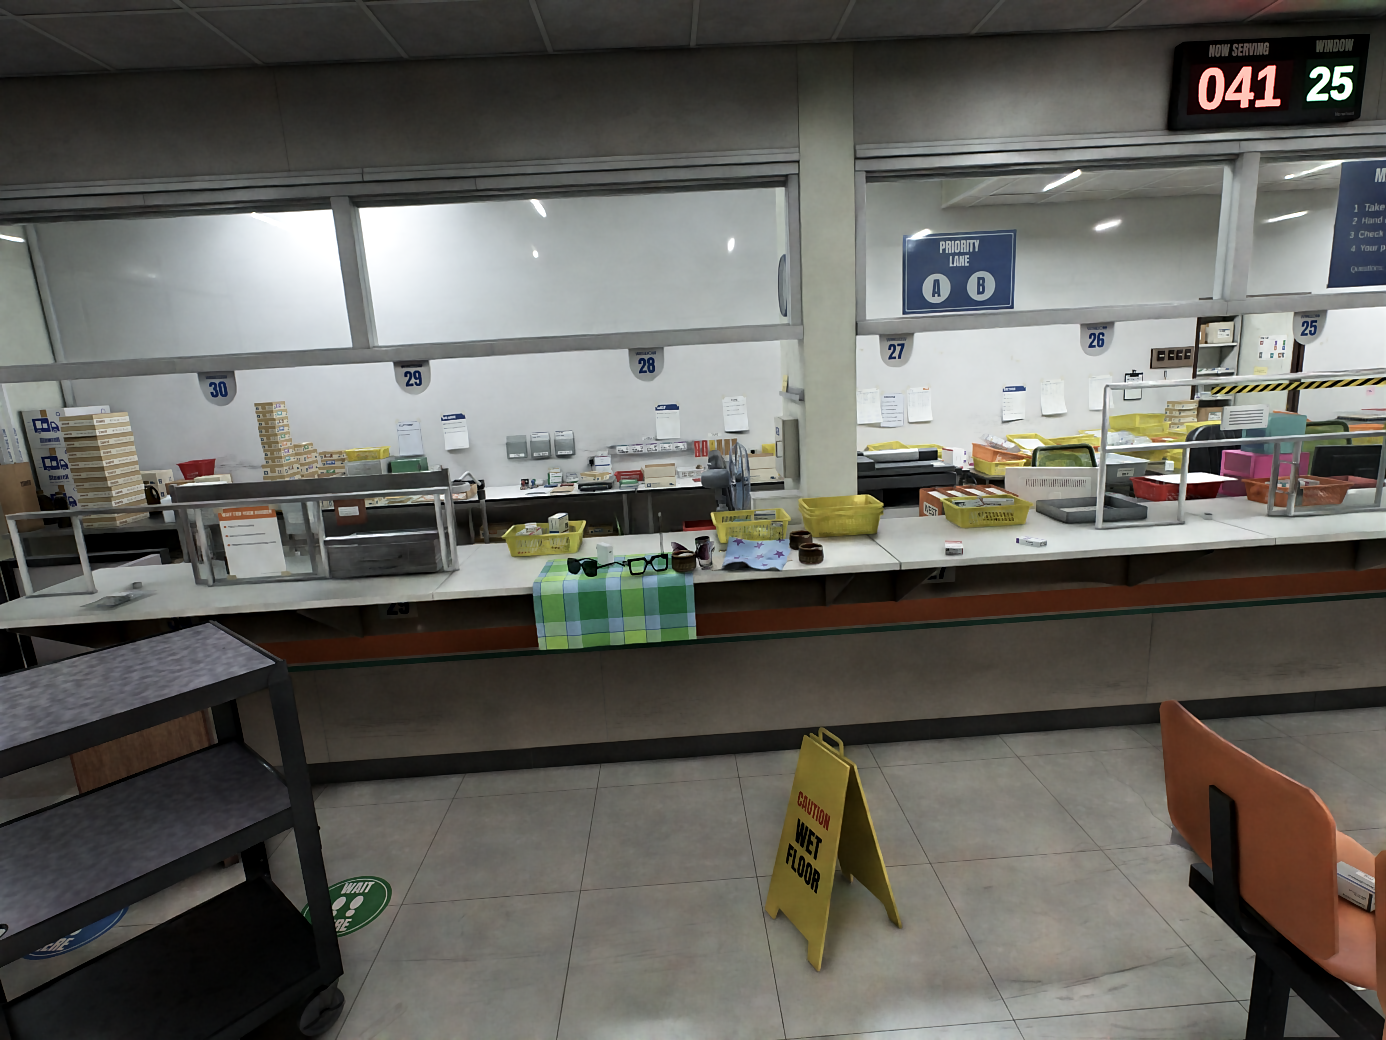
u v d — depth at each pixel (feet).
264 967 6.316
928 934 7.071
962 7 9.348
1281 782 4.602
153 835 5.713
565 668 10.146
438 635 9.965
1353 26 10.398
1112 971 6.540
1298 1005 6.110
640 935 7.259
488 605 9.910
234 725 7.229
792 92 10.259
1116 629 10.385
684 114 10.257
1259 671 10.620
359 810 9.646
